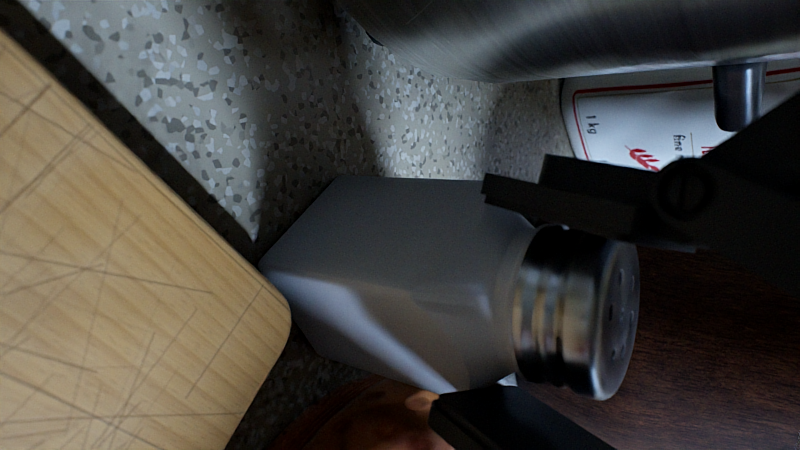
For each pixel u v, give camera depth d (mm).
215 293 125
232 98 146
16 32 105
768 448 200
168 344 116
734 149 88
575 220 103
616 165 104
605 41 139
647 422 217
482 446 114
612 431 230
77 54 114
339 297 140
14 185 91
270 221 160
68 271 99
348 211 159
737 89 186
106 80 119
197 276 121
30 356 95
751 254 79
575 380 115
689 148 322
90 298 103
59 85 96
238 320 131
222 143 144
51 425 99
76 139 99
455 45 156
